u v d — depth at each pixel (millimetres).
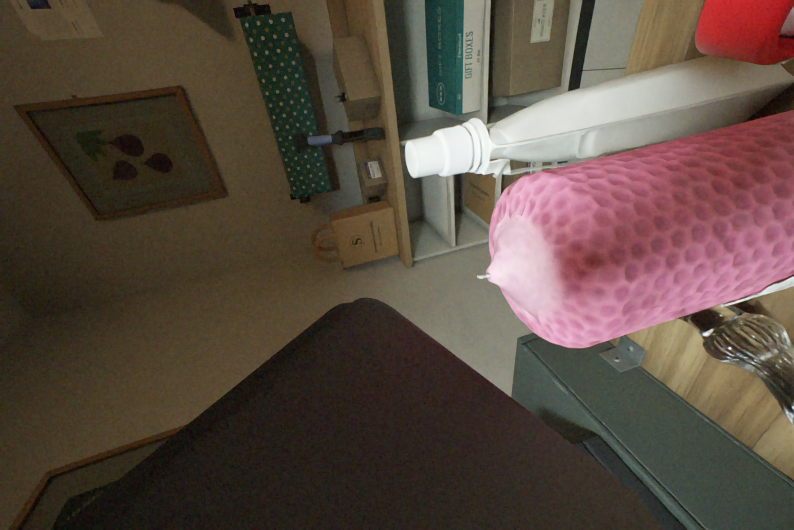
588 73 1402
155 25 1297
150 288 1779
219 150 1552
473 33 1223
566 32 1328
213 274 1834
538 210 87
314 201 1789
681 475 309
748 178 83
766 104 250
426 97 1659
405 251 1530
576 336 89
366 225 1515
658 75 233
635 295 78
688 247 78
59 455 1005
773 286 92
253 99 1491
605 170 87
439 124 1535
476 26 1214
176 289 1753
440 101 1466
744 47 143
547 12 1277
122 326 1529
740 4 136
